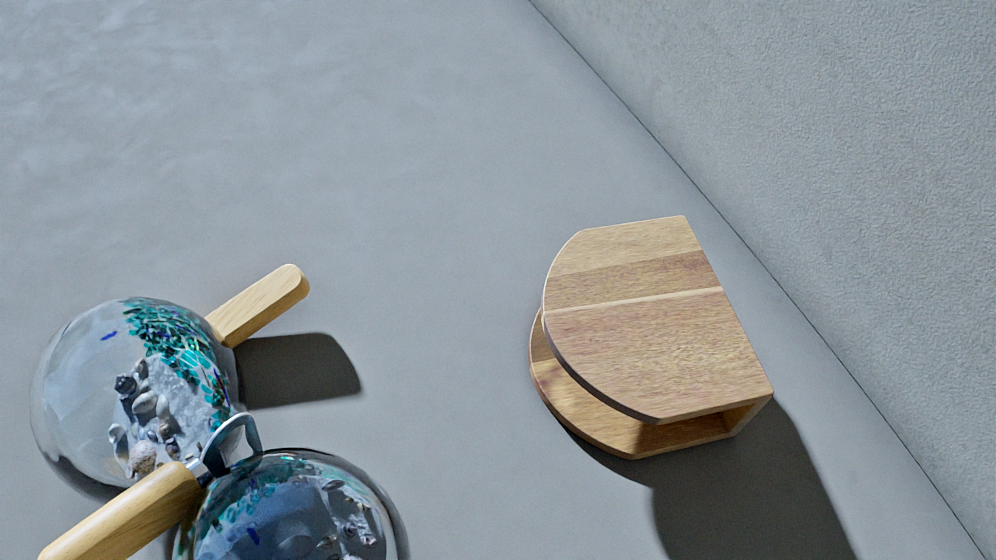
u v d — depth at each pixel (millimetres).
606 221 599
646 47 611
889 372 499
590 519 471
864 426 515
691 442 492
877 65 414
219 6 724
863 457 502
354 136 633
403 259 568
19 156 608
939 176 404
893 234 453
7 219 572
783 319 559
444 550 457
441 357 526
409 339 532
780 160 523
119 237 567
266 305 505
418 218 589
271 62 680
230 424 380
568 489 481
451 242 579
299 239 573
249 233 574
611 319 469
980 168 376
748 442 504
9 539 443
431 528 463
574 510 474
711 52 543
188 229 573
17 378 500
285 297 508
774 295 570
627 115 666
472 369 522
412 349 528
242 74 670
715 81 552
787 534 472
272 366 515
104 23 706
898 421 506
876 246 470
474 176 616
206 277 551
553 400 502
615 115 665
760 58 500
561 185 616
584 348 457
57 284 542
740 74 524
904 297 463
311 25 712
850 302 511
